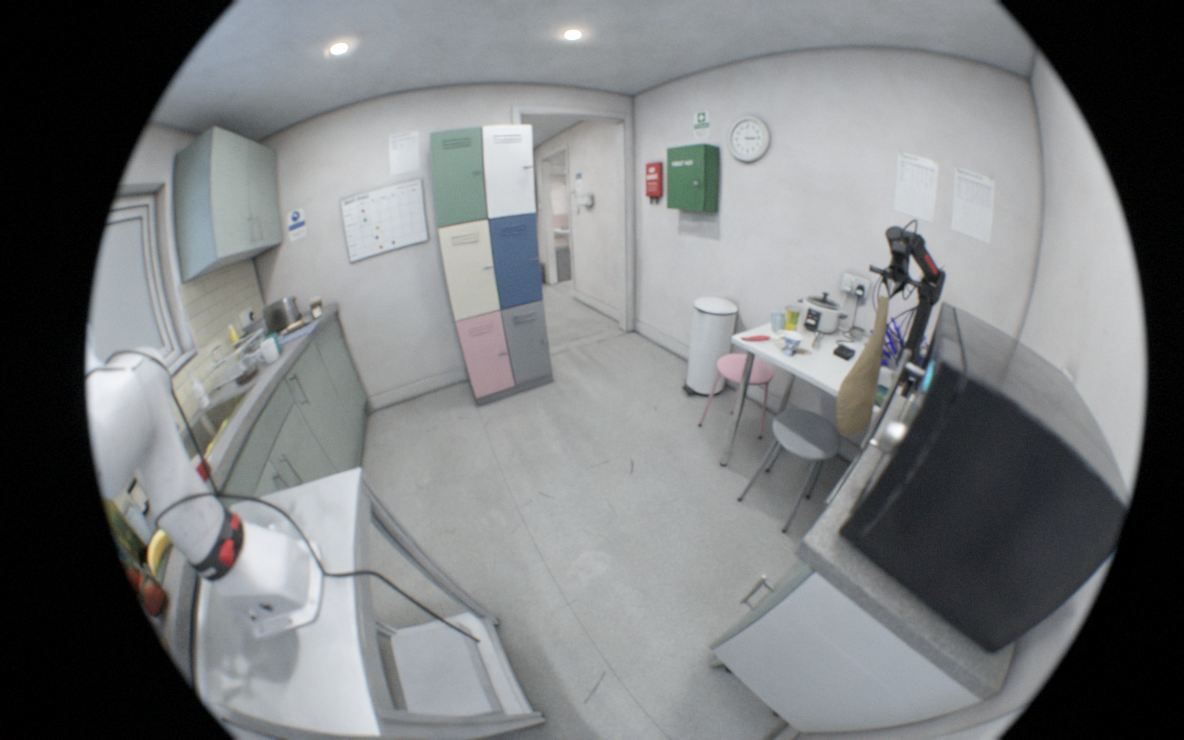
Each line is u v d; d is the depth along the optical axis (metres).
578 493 1.428
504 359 1.993
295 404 0.839
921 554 0.195
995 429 0.125
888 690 0.157
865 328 1.234
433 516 1.243
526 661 0.721
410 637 0.560
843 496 0.377
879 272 0.634
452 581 0.641
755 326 1.877
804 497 1.302
